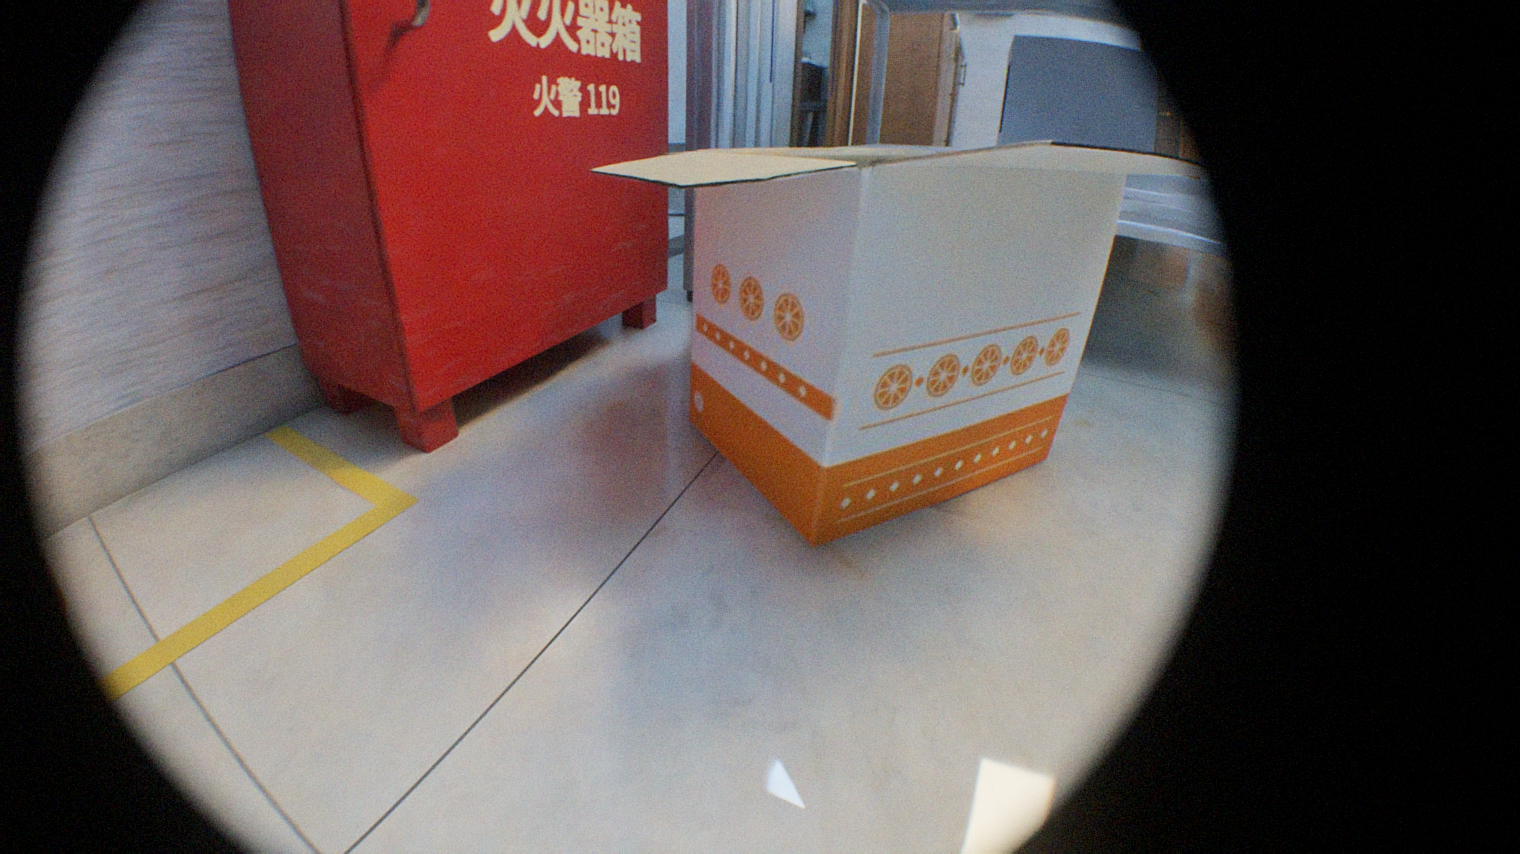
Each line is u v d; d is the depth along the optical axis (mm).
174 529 400
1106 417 526
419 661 299
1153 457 452
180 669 281
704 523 407
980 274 329
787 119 1754
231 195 478
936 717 256
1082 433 500
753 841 210
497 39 446
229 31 435
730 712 269
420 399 464
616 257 676
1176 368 632
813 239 319
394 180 398
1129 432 495
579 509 426
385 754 247
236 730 251
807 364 344
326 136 397
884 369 330
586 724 265
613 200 645
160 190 424
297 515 422
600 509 425
